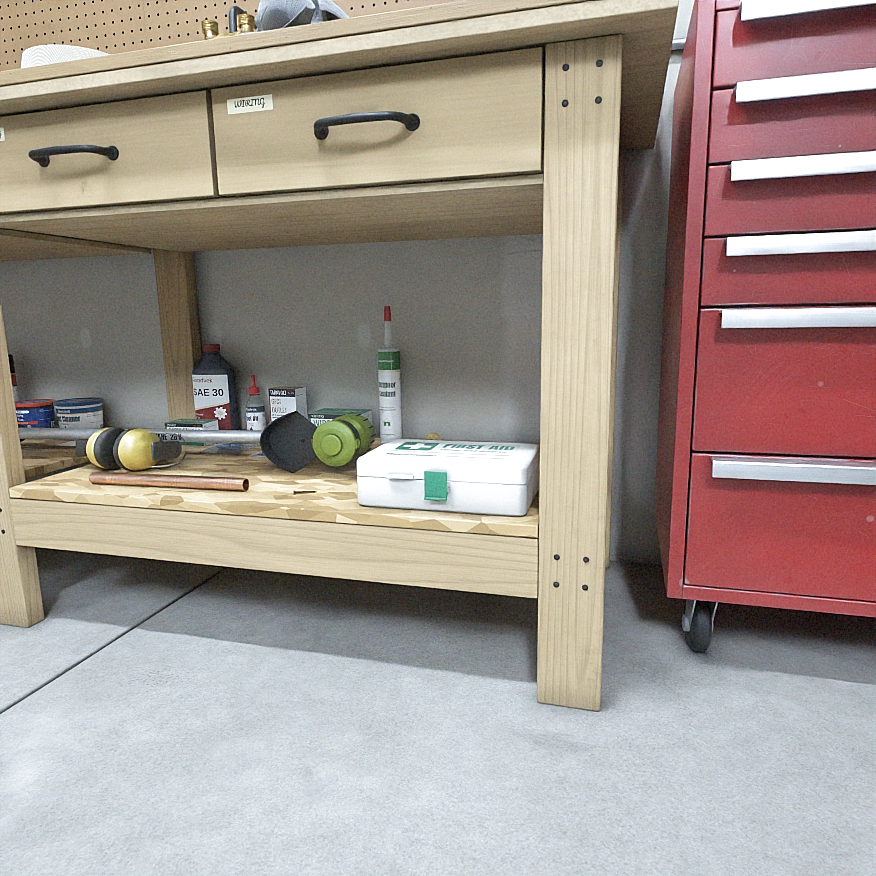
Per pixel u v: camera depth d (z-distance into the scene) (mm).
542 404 858
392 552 961
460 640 1125
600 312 817
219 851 688
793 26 815
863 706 919
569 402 848
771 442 910
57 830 720
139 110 939
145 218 1042
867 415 871
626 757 822
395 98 836
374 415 1571
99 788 784
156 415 1745
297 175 892
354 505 1001
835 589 922
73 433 1391
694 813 729
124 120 949
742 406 911
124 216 1018
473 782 783
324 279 1542
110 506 1092
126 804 757
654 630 1149
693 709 919
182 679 1018
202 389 1581
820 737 854
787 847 681
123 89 911
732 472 899
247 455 1380
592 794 760
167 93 930
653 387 1381
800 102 827
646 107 1032
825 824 710
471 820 724
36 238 1286
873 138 813
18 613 1195
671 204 1216
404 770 806
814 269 857
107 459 1238
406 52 800
